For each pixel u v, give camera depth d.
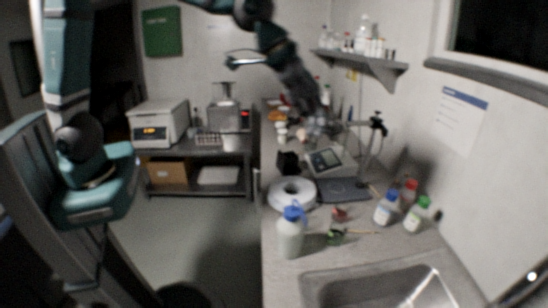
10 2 0.799
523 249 0.313
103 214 0.364
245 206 2.012
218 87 2.082
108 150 0.527
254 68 2.017
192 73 1.985
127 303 0.523
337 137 1.288
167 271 1.323
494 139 0.436
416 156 0.812
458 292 0.399
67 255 0.340
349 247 0.581
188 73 1.980
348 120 0.667
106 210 0.364
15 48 1.012
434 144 0.700
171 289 0.988
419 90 0.771
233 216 1.885
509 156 0.387
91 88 3.499
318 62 2.025
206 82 2.045
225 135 1.975
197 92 2.086
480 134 0.487
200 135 1.762
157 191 1.891
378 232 0.619
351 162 0.882
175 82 2.010
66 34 0.234
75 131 0.322
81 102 0.337
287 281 0.487
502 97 0.397
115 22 3.013
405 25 0.790
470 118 0.519
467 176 0.540
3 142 0.202
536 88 0.290
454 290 0.407
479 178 0.491
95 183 0.381
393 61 0.802
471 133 0.519
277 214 0.705
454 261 0.487
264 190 0.819
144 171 2.454
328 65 1.828
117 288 0.503
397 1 0.807
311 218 0.690
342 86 1.653
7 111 1.046
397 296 0.567
